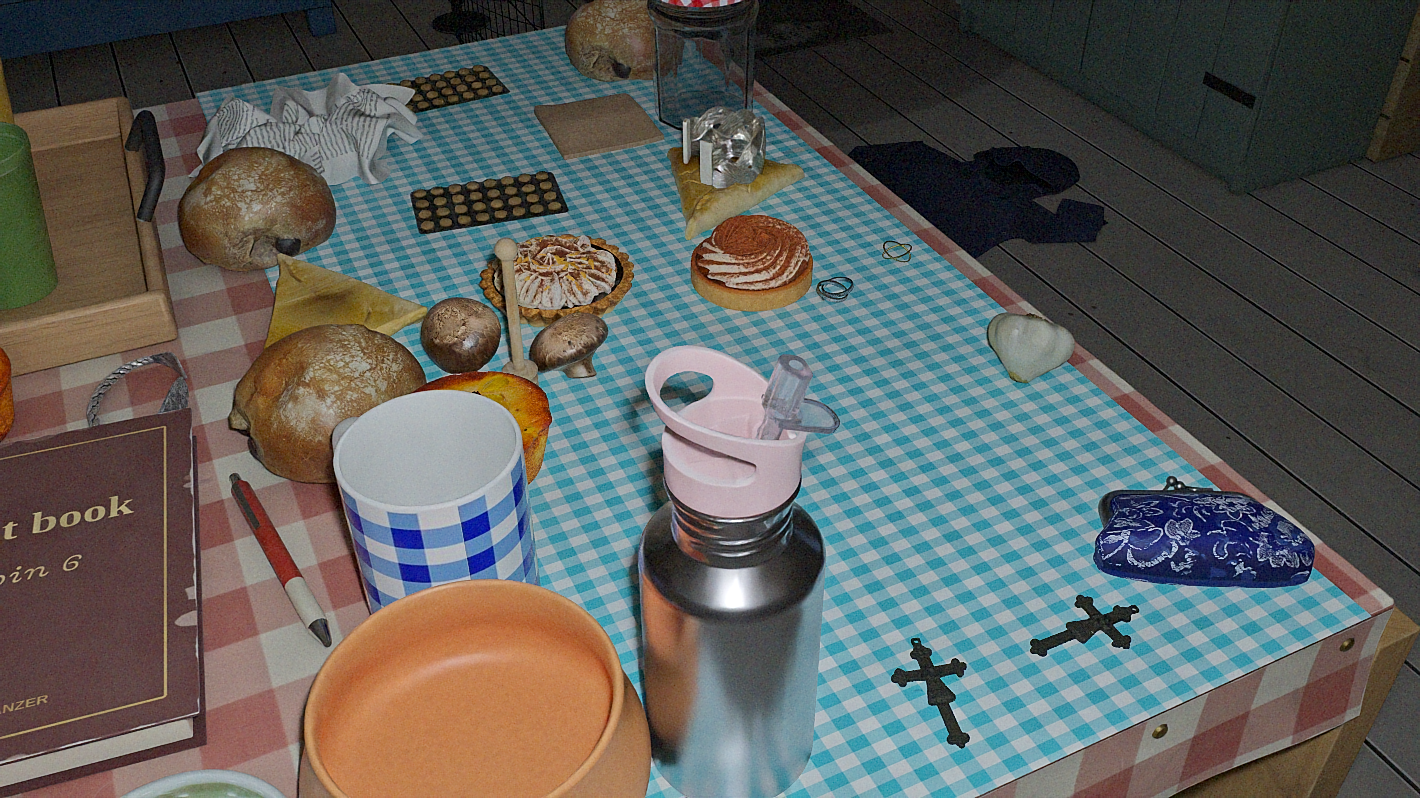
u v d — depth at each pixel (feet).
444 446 1.966
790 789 1.730
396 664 1.803
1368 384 6.450
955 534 2.117
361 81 3.559
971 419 2.357
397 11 10.526
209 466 2.274
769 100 3.452
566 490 2.211
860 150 8.427
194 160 3.200
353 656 1.676
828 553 2.085
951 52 9.780
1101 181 8.145
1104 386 2.438
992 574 2.045
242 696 1.868
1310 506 5.742
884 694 1.856
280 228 2.744
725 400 1.500
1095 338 6.783
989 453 2.280
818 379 2.457
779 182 3.015
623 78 3.510
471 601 1.756
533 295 2.557
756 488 1.392
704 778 1.666
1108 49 8.565
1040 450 2.285
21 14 9.102
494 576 1.834
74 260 2.791
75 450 2.200
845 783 1.737
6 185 2.483
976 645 1.928
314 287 2.620
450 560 1.773
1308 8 7.295
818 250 2.831
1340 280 7.209
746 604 1.467
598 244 2.762
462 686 1.827
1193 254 7.440
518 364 2.332
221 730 1.820
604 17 3.465
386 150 3.228
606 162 3.168
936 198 7.931
